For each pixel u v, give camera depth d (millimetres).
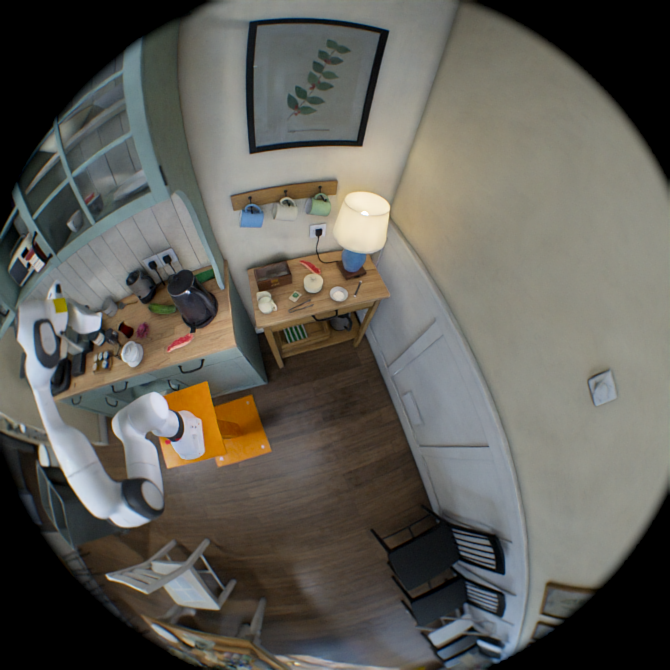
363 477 1464
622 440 201
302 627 705
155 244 710
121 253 629
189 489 1205
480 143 451
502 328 660
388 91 474
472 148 490
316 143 633
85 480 145
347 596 961
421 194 831
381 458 1539
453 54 243
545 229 396
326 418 1619
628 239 155
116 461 1095
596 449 293
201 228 651
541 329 504
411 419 1486
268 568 1025
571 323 396
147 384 1096
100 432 1077
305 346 1598
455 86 365
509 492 644
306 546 1170
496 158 433
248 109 419
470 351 830
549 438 489
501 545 626
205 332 840
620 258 198
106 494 177
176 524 1028
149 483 296
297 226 1023
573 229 311
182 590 481
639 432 143
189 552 929
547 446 495
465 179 588
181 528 1024
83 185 259
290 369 1737
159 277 874
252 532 1158
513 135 329
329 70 360
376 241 906
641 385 166
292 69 328
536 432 548
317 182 812
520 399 620
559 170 265
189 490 1201
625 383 223
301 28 167
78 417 850
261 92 381
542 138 251
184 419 733
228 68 249
